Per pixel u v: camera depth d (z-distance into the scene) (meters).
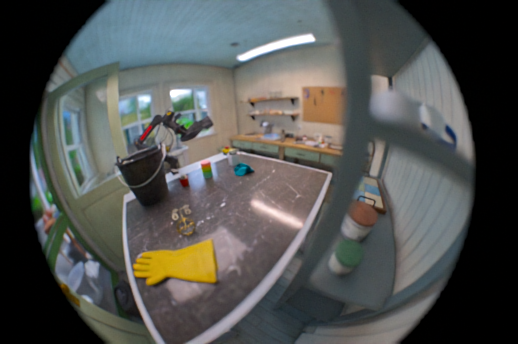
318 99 1.700
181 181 0.678
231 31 0.993
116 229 0.676
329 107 1.636
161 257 0.274
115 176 0.675
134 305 0.296
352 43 0.052
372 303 0.101
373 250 0.247
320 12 0.459
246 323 0.520
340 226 0.134
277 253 0.321
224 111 2.771
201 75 2.043
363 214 0.297
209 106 2.457
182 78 1.787
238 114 3.029
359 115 0.084
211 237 0.384
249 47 1.505
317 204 0.499
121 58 0.600
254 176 0.772
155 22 0.388
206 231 0.408
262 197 0.579
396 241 0.235
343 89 0.084
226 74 2.457
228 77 2.527
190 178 0.798
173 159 0.826
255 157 1.087
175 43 0.944
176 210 0.484
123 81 0.978
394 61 0.164
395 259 0.185
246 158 1.077
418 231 0.125
